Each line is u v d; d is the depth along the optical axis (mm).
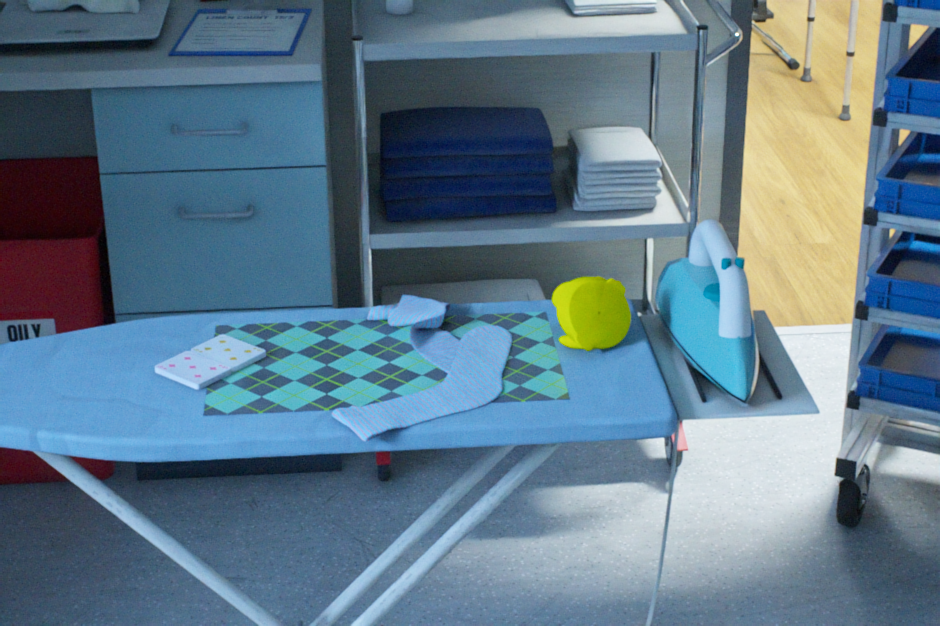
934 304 3051
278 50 3145
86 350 2117
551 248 3926
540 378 2032
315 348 2112
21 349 2122
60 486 3504
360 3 3492
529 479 3509
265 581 3183
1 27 3219
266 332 2155
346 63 3707
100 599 3136
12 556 3270
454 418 1946
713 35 3740
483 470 2189
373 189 3582
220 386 2022
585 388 2008
